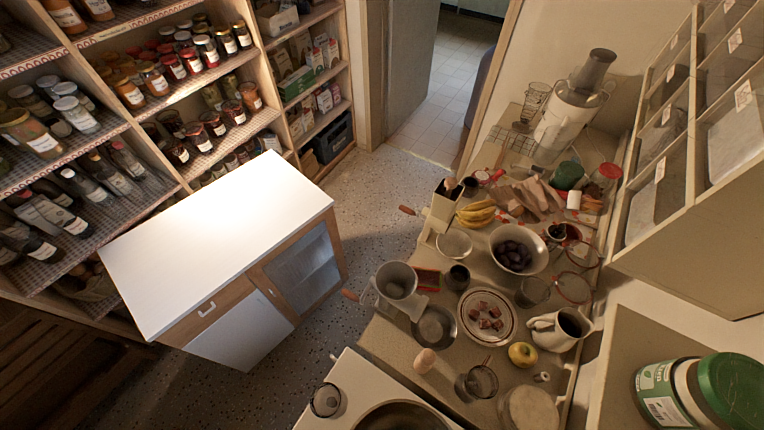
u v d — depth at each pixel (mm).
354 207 2277
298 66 1938
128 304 935
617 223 560
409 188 2391
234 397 1544
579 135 1463
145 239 1075
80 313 1287
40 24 852
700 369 243
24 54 840
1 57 830
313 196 1194
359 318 1783
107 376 1431
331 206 1204
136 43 1273
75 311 1268
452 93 3184
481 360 868
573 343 790
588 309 907
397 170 2509
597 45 1269
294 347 1687
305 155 2205
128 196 1333
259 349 1475
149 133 1363
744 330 441
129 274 994
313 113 2181
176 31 1378
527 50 1425
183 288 966
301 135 2042
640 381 294
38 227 1150
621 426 289
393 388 826
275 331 1492
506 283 1008
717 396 226
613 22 1192
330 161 2429
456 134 2786
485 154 1382
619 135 1467
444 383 833
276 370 1618
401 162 2565
